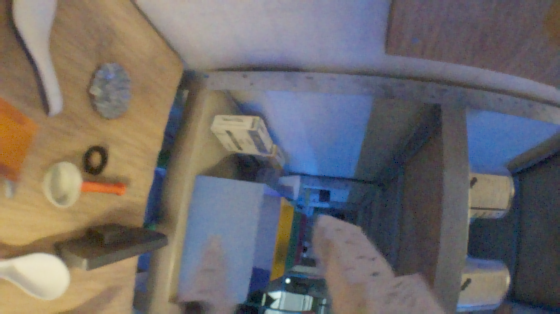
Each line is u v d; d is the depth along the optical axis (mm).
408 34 300
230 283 405
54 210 235
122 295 341
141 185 391
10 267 162
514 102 372
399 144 723
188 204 451
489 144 593
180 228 429
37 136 210
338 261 87
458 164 359
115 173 334
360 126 655
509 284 608
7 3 134
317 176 1296
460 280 311
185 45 432
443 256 328
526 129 464
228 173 607
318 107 595
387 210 1009
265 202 580
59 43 217
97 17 261
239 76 475
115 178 335
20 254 182
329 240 99
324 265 103
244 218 429
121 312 334
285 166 1196
